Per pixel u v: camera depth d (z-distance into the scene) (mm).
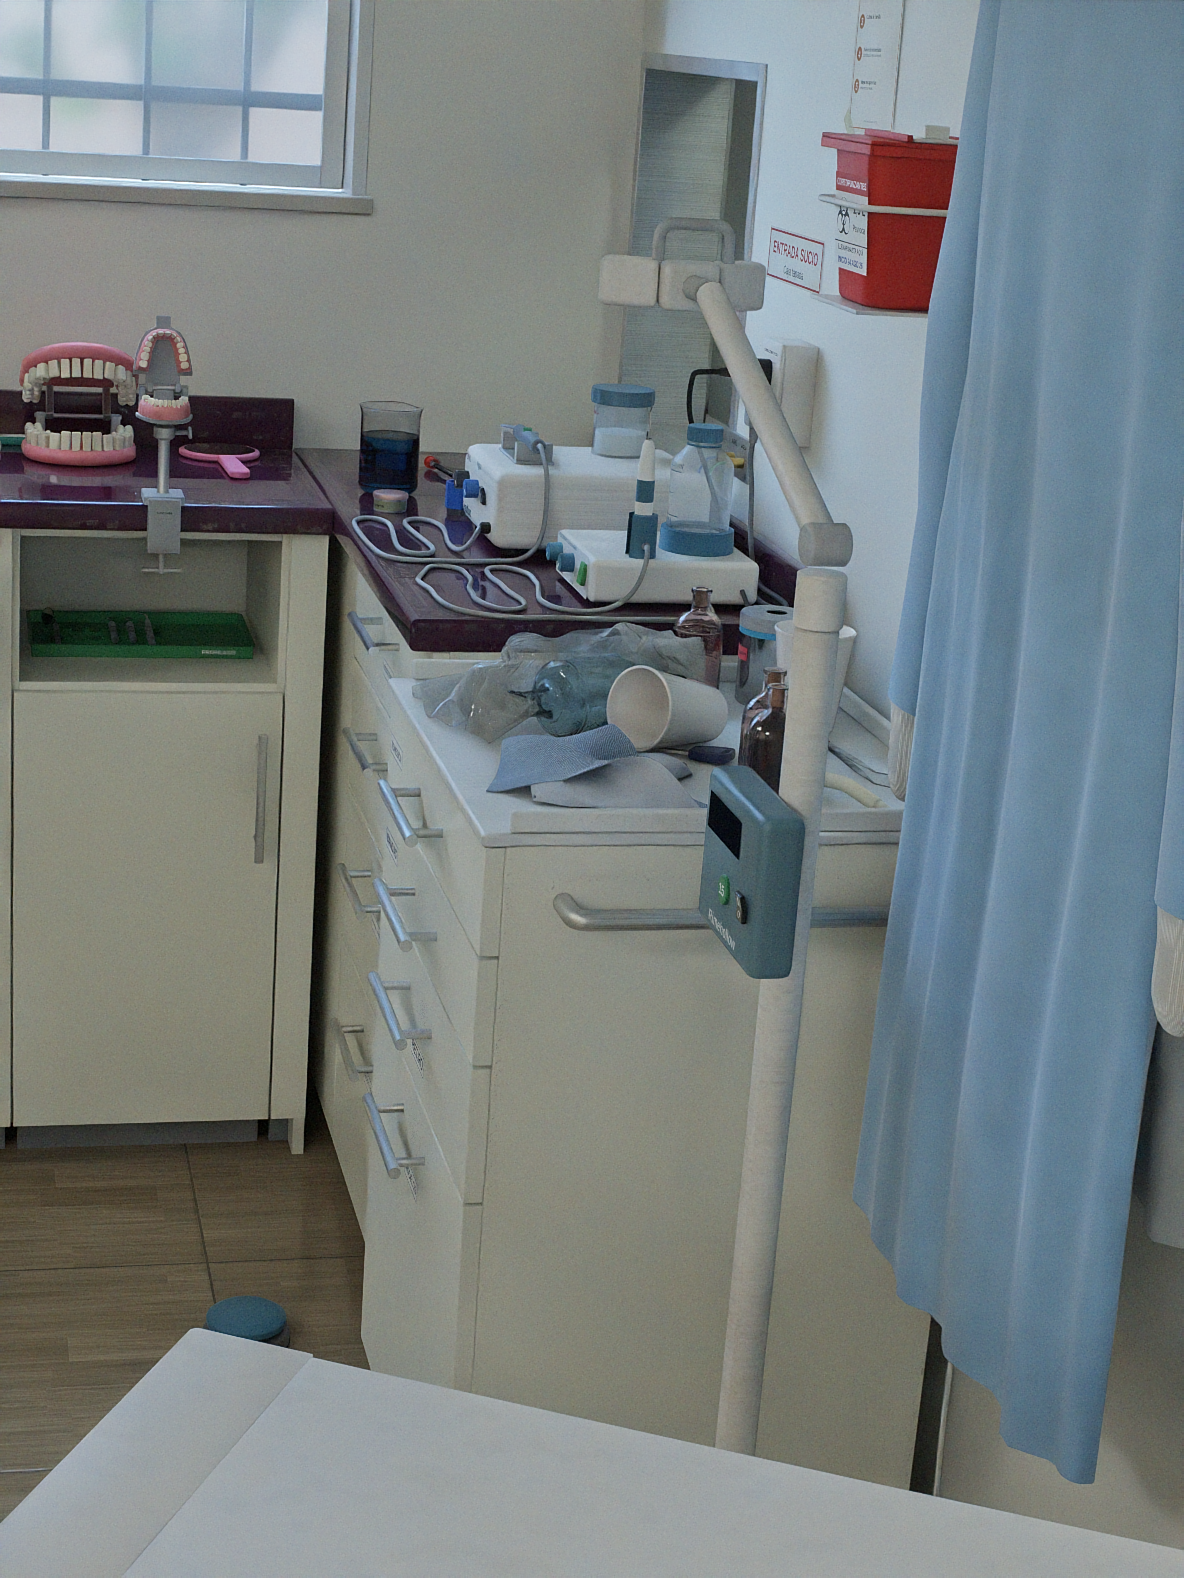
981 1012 1845
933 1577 1066
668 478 2939
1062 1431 1750
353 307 3524
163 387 3085
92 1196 3262
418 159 3484
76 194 3373
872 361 2613
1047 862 1756
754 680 2530
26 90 3415
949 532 1953
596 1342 2258
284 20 3466
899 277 2263
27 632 3390
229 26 3452
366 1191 3048
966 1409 2367
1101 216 1651
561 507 2912
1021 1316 1784
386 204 3492
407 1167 2462
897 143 2209
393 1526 1075
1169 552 1599
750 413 1871
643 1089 2192
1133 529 1616
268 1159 3406
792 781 1796
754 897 1757
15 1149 3378
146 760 3197
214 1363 1197
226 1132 3444
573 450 3069
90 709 3160
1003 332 1803
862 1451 2361
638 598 2708
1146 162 1597
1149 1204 1788
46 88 3421
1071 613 1708
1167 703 1618
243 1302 2941
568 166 3534
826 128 2750
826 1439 2347
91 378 3376
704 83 3503
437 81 3458
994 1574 1071
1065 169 1703
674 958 2162
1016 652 1812
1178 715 1589
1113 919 1673
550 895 2117
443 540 2988
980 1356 1866
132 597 3551
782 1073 1859
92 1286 3034
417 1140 2409
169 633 3431
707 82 3504
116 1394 2802
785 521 2893
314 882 3299
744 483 3046
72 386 3395
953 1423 2398
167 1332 2942
